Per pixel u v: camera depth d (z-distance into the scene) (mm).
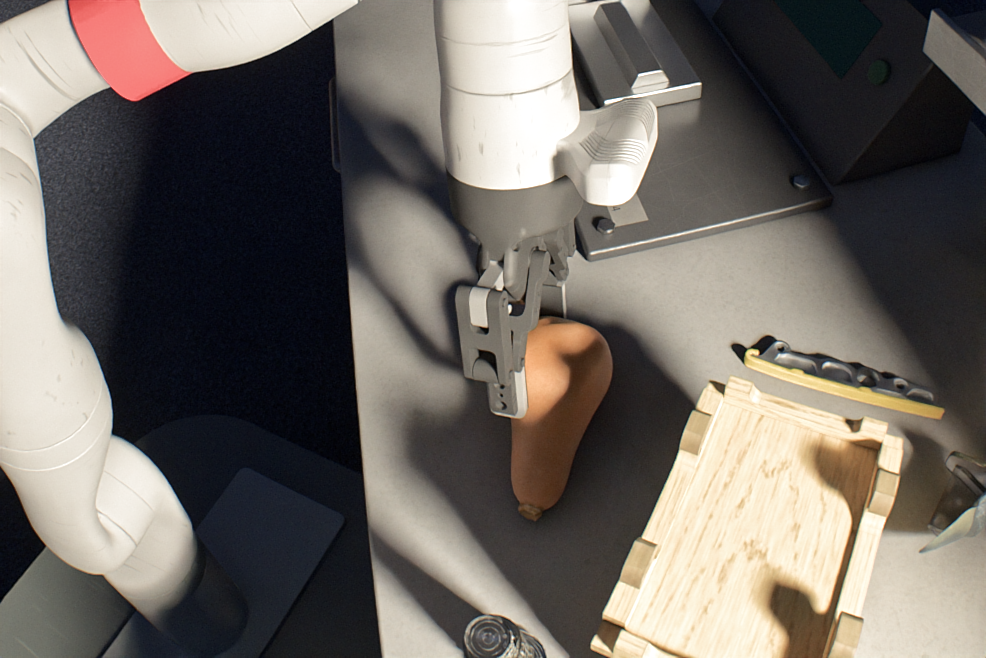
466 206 450
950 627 366
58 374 437
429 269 633
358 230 674
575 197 454
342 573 833
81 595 811
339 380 1385
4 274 362
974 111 1760
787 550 332
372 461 500
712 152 689
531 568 432
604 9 827
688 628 309
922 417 475
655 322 570
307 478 936
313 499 912
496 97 423
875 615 380
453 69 431
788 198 635
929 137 645
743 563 330
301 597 810
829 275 582
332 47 2245
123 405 1360
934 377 498
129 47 380
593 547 439
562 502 466
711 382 409
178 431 999
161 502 642
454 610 415
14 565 1102
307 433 1300
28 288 379
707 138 704
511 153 428
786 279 585
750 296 577
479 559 440
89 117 2082
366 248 656
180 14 374
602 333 567
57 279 1621
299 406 1345
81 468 498
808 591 314
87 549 560
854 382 497
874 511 327
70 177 1890
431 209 686
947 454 451
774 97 750
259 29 380
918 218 614
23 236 361
